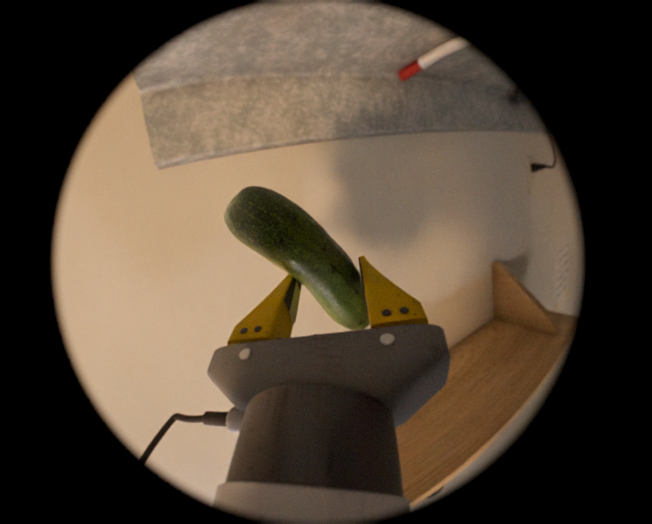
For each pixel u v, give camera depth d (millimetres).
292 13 192
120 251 269
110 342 271
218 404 332
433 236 457
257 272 336
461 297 509
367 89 352
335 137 345
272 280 346
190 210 296
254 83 290
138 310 282
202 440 326
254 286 337
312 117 324
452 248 482
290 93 309
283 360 97
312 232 135
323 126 331
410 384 80
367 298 128
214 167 302
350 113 345
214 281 316
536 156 608
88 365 259
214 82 271
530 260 625
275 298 151
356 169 380
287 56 266
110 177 255
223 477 343
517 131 548
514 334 482
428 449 303
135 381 286
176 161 270
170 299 297
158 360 296
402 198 420
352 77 340
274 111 304
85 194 245
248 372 96
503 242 556
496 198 530
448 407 364
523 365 389
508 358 422
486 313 555
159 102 250
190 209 296
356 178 381
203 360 319
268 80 296
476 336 522
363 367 85
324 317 384
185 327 307
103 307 265
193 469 323
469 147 479
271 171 330
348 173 375
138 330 284
